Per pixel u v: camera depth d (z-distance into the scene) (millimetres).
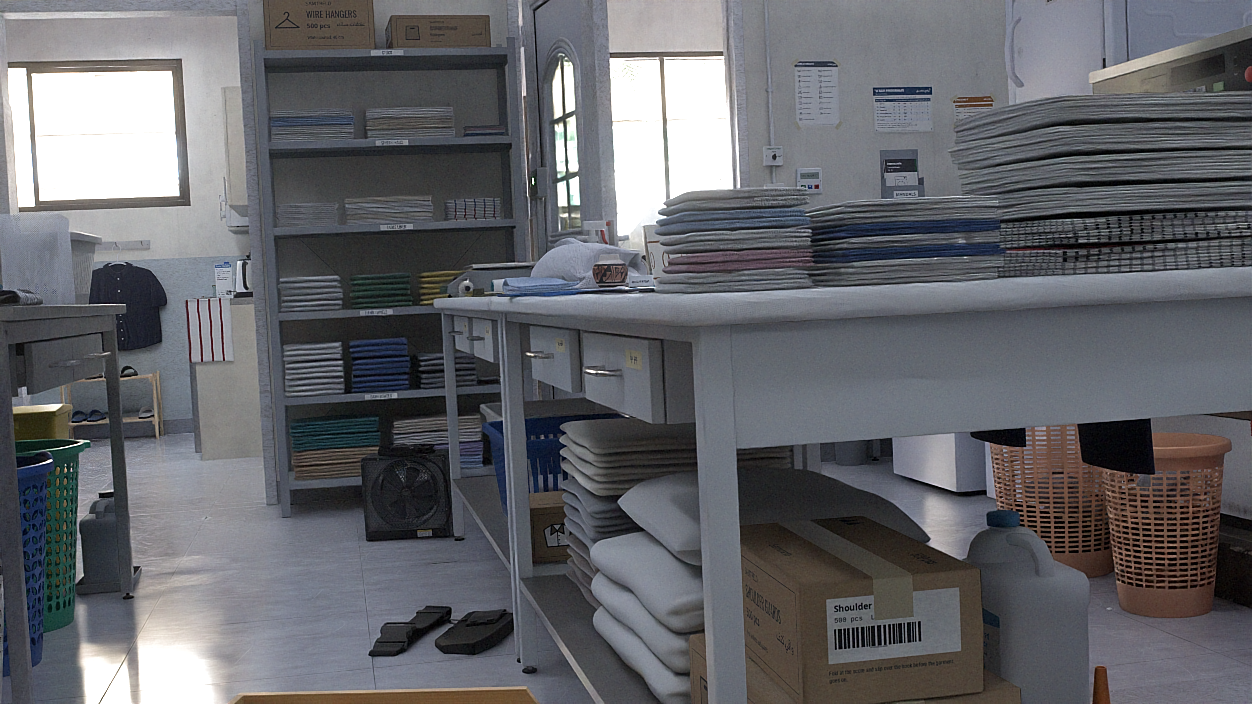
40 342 3027
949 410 1499
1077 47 4489
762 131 6276
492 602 3832
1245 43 3450
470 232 6021
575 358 2334
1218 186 1543
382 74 5915
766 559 1729
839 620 1587
